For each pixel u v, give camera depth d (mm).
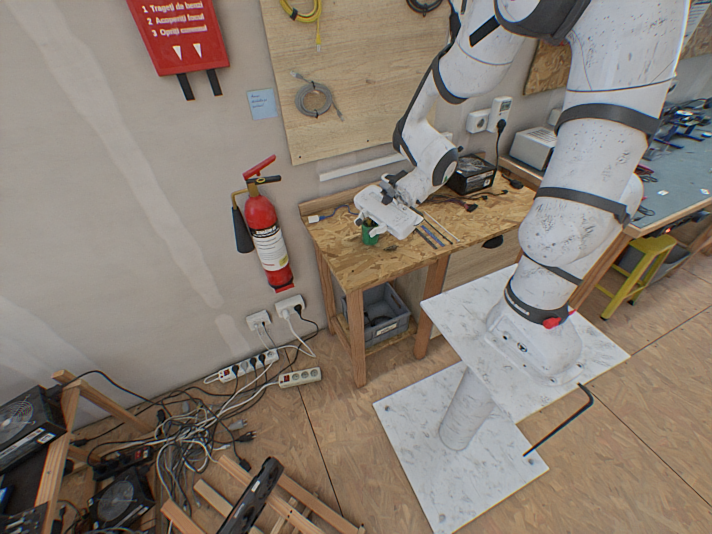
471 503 1154
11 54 640
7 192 777
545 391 636
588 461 1244
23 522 744
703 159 1358
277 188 1088
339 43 873
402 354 1621
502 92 1249
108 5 654
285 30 801
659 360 1536
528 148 1350
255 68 837
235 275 1250
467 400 978
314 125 989
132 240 985
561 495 1170
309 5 789
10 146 726
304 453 1309
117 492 1144
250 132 934
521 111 1360
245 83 849
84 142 780
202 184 969
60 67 681
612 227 459
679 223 1178
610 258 1171
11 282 910
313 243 1289
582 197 428
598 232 439
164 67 721
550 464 1242
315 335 1704
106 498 1140
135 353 1281
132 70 734
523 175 1372
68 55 675
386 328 1397
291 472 1261
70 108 729
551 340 624
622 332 1658
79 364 1196
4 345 1021
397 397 1449
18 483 828
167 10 665
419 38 959
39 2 613
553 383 639
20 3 604
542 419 1364
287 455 1306
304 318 1624
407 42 951
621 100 376
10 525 732
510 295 653
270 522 1149
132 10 643
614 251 1149
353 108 1009
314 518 1152
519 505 1154
